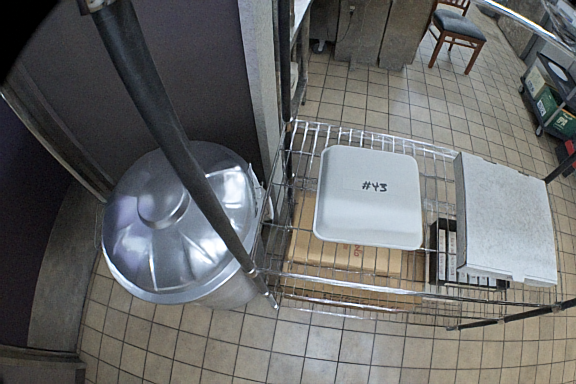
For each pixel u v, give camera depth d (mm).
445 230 995
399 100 1905
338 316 1361
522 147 1858
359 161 630
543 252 608
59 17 376
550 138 1958
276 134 1022
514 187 673
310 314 1358
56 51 494
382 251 917
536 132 1921
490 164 694
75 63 566
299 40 1788
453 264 937
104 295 1314
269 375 1243
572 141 1768
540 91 1811
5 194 645
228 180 773
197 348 1265
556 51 1797
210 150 817
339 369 1269
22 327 757
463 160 690
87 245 1283
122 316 1284
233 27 522
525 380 1239
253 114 807
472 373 1267
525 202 659
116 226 700
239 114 813
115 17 95
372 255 911
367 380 1254
